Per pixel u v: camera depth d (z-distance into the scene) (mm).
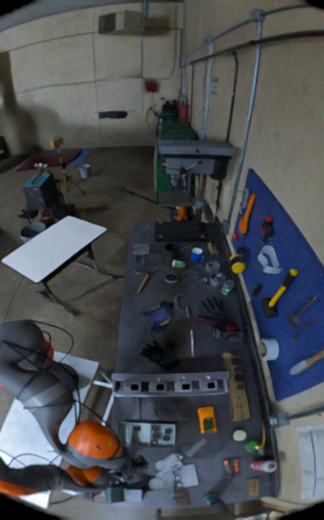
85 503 1014
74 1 2646
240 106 1462
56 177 5204
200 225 2147
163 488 739
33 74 4896
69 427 986
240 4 903
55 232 2426
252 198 1295
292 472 651
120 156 6179
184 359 1330
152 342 1412
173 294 1694
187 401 1139
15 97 5350
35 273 1986
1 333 573
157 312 1561
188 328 1490
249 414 1017
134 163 5763
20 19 2910
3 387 512
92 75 5186
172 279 1770
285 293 988
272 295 1117
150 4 3490
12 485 314
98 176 5176
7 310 2508
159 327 1480
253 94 1181
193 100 3608
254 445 867
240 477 788
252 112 1275
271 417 911
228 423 1038
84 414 1732
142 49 4696
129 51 4721
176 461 873
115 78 5316
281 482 684
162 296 1679
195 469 843
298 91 762
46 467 503
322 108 651
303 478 549
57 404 515
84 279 2916
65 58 4677
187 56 3684
